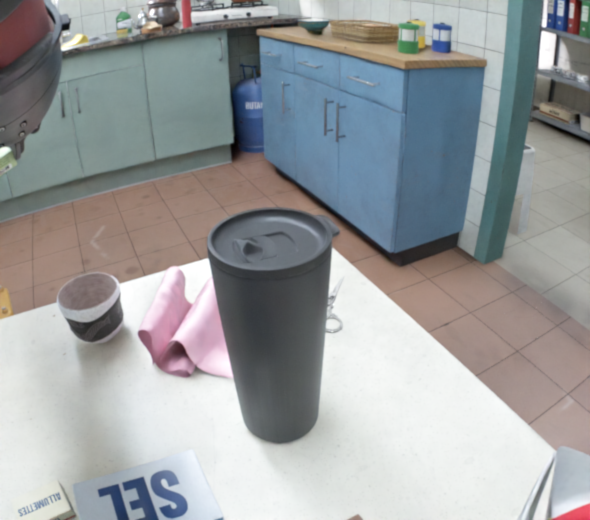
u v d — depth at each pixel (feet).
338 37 6.347
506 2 4.648
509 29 4.761
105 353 1.636
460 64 5.099
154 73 7.819
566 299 5.698
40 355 1.610
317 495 1.174
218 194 8.422
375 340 1.696
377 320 1.788
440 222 6.327
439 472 1.214
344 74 5.875
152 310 1.543
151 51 7.581
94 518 0.760
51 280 6.240
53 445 1.271
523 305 5.639
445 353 1.624
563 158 10.234
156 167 8.974
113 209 8.061
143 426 1.366
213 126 8.903
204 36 7.892
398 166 5.490
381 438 1.331
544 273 6.217
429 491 1.163
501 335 5.195
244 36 10.002
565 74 11.310
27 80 0.551
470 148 5.913
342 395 1.481
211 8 8.352
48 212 8.085
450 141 5.675
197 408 1.437
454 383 1.501
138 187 8.817
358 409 1.430
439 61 4.939
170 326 1.647
